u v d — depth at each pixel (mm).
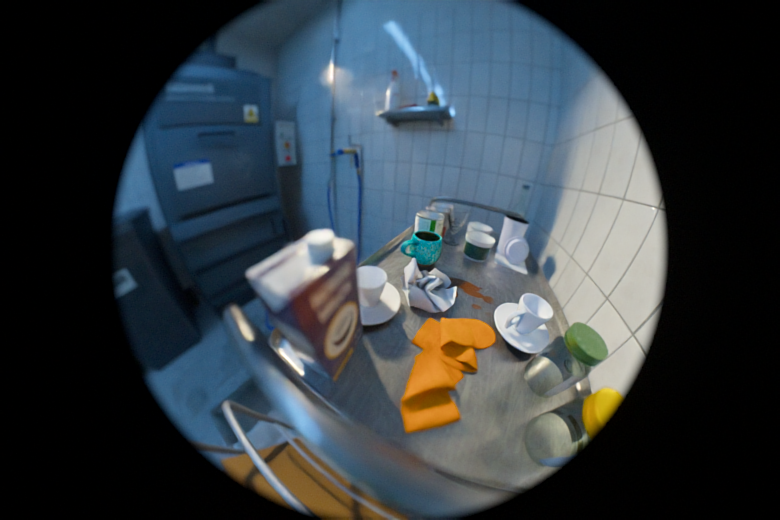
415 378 188
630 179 136
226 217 895
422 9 418
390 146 942
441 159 830
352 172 1169
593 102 199
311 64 889
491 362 211
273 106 1291
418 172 930
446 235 699
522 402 144
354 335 223
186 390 420
